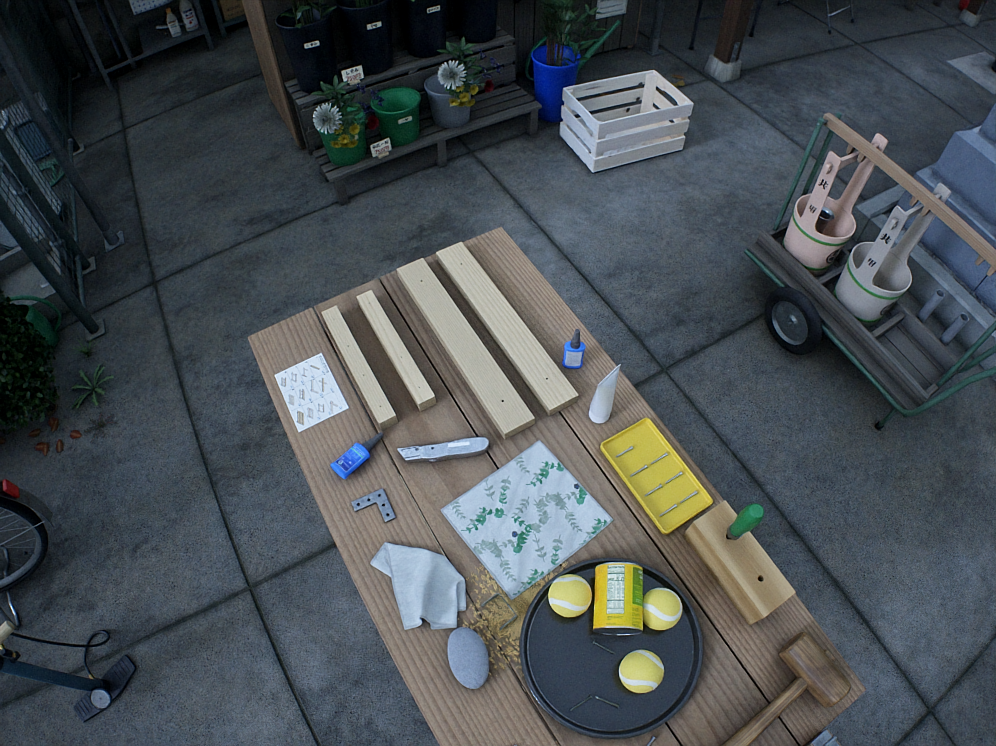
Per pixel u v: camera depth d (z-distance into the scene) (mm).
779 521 1801
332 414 1131
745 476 1885
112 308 2248
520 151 2749
